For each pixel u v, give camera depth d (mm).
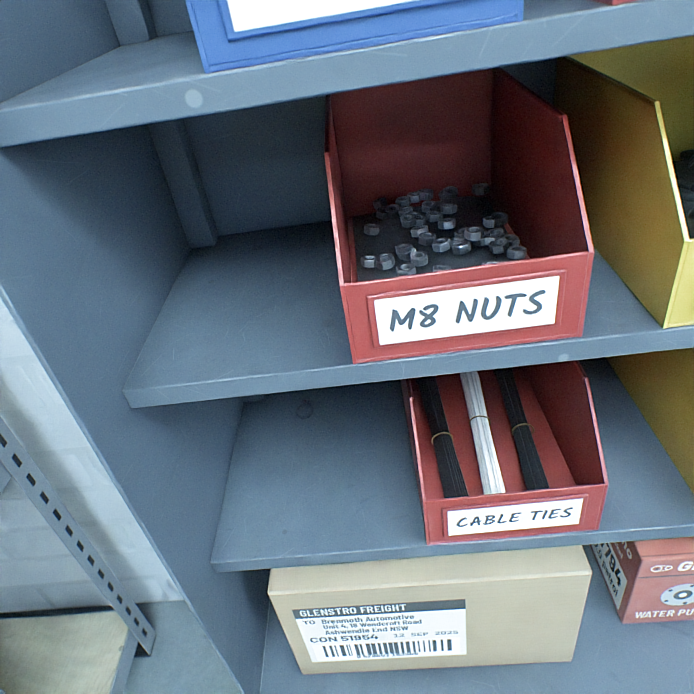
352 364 367
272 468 592
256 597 645
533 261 321
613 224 402
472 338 355
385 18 248
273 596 521
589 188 437
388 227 491
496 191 518
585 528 477
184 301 472
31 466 711
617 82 372
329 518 529
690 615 601
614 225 400
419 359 363
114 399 372
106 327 373
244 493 570
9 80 301
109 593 856
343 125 504
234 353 398
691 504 483
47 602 1053
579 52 254
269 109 502
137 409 404
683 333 348
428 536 483
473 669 601
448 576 505
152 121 274
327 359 376
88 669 863
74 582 1009
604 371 634
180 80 263
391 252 453
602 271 411
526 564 503
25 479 697
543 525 470
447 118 501
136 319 420
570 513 460
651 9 243
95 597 1038
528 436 548
